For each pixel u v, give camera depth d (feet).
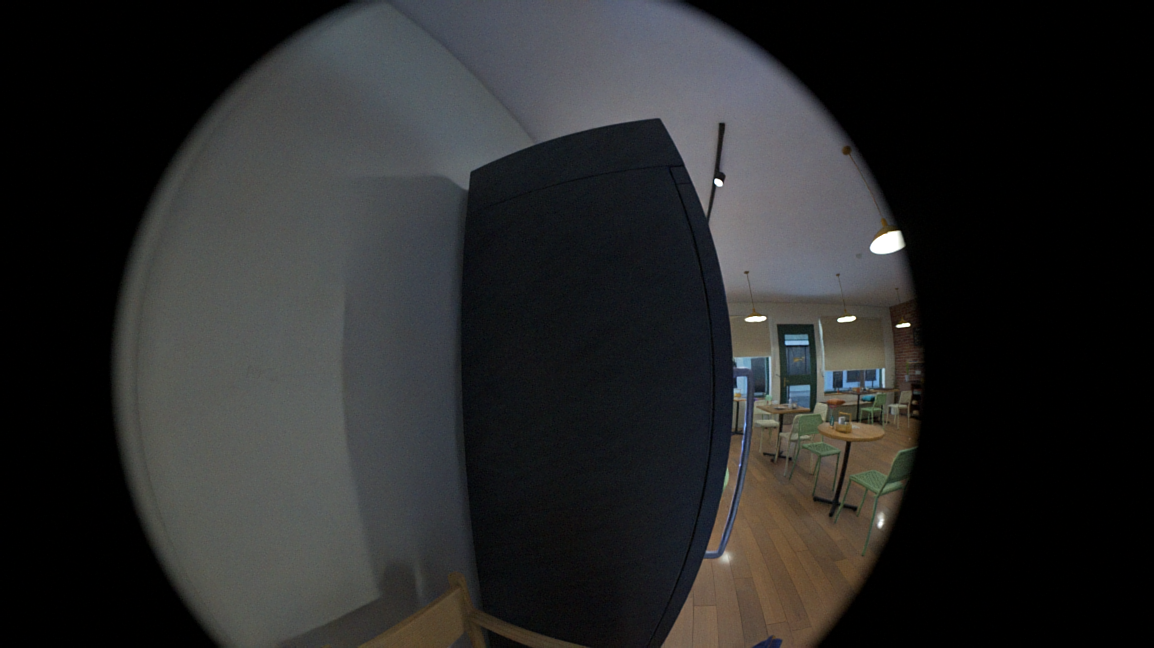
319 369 1.241
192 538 0.335
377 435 1.588
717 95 1.711
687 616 2.350
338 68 0.693
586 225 1.603
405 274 1.812
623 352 1.512
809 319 10.631
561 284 1.707
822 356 10.018
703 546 1.155
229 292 0.695
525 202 1.840
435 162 1.945
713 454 1.205
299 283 1.086
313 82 0.607
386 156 1.454
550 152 1.714
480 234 2.058
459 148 2.222
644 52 1.423
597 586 1.508
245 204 0.646
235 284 0.721
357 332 1.480
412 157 1.690
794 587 1.582
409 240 1.815
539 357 1.790
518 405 1.869
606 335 1.564
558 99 2.883
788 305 11.715
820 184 2.121
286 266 0.991
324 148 0.972
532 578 1.793
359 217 1.385
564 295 1.698
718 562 3.423
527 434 1.832
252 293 0.824
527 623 1.806
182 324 0.461
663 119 2.856
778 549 2.791
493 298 1.979
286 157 0.760
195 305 0.519
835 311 8.931
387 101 1.258
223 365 0.697
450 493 2.156
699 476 1.240
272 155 0.669
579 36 1.391
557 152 1.682
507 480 1.914
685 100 2.166
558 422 1.720
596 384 1.597
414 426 1.884
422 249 1.944
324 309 1.257
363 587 1.203
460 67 1.957
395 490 1.659
